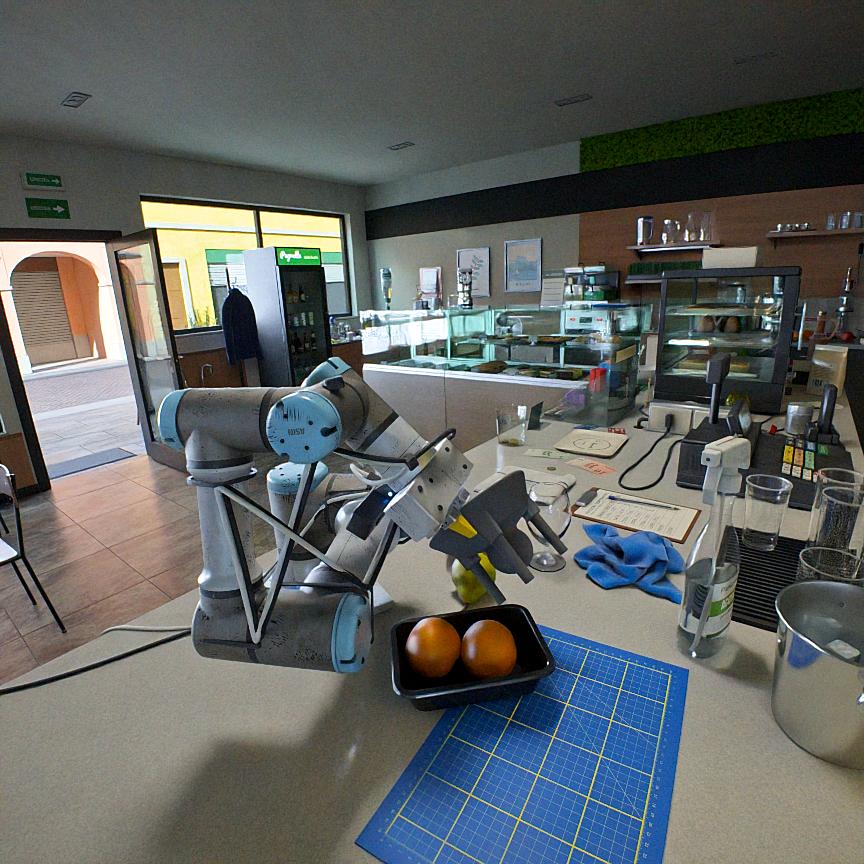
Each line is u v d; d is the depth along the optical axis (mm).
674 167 4128
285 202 5436
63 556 2910
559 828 418
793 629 458
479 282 5621
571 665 607
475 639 571
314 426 407
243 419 434
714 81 3201
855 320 3641
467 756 493
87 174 3902
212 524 462
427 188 5736
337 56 2704
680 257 4287
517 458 1357
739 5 2256
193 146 4159
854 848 379
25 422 3809
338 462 4366
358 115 3677
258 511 431
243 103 3295
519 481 575
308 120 3721
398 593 778
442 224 5708
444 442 574
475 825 424
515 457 1366
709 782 450
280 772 485
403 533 672
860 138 3336
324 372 506
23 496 3862
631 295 4628
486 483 1157
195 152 4337
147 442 4736
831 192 3527
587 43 2658
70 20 2113
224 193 4864
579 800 441
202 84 2941
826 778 441
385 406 524
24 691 593
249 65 2739
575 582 783
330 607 463
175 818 439
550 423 1679
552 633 666
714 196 4003
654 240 4382
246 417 433
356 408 472
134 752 509
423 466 511
